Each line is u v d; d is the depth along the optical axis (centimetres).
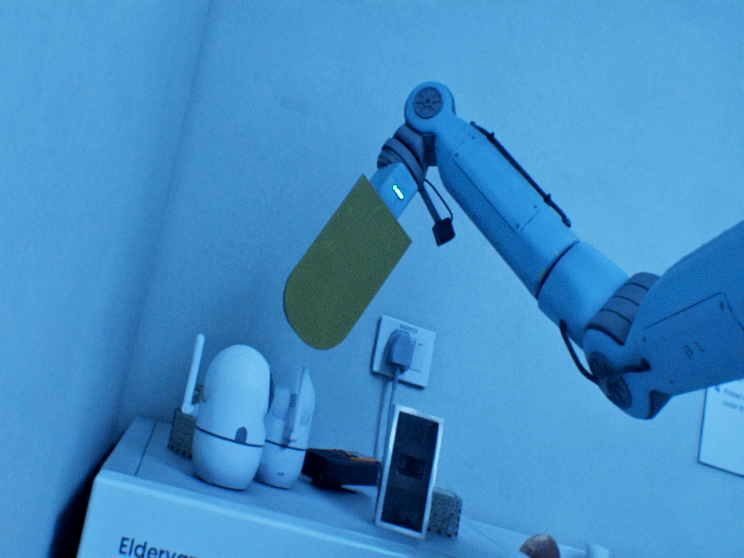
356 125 130.3
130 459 74.6
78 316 53.3
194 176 121.3
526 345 137.1
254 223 123.7
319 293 79.8
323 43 129.6
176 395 117.9
